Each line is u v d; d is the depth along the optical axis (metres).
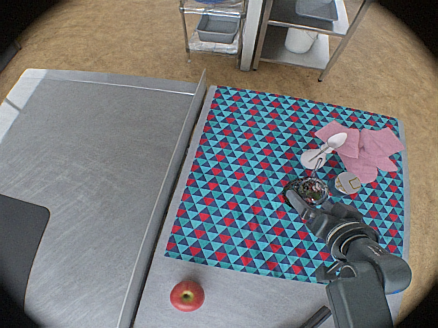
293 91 1.734
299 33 1.488
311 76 1.796
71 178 0.541
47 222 0.500
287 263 0.471
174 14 2.114
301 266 0.468
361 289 0.189
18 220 0.498
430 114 1.682
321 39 1.757
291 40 1.590
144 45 1.934
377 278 0.196
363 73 1.826
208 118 0.603
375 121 0.604
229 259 0.475
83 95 0.636
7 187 0.531
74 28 2.077
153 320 0.428
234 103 0.621
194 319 0.430
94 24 2.086
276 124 0.597
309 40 1.542
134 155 0.564
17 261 0.461
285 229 0.498
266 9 1.232
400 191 0.529
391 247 0.479
